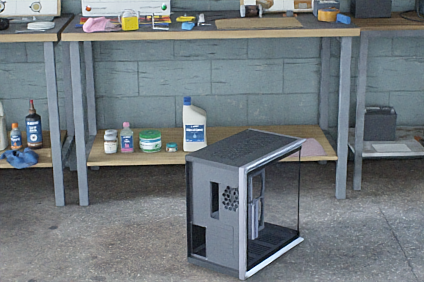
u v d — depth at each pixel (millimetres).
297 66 4460
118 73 4426
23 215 3882
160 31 3716
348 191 4151
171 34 3722
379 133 4300
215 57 4424
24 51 4365
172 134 4374
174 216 3852
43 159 3982
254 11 4088
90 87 4368
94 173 4455
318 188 4197
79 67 3787
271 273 3267
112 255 3443
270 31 3739
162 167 4542
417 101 4553
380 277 3224
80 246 3534
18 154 3969
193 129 4045
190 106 4040
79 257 3427
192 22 3832
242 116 4532
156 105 4490
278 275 3249
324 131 4464
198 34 3728
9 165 3917
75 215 3876
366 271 3276
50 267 3338
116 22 3977
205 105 4503
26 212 3918
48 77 3794
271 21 3913
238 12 4269
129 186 4252
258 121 4545
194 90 4474
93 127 4436
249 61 4440
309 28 3747
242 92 4490
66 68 4331
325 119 4485
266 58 4439
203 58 4423
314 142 4208
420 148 4186
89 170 4505
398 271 3273
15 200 4073
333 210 3906
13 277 3254
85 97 4457
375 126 4289
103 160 3958
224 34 3734
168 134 4375
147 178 4369
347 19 3774
